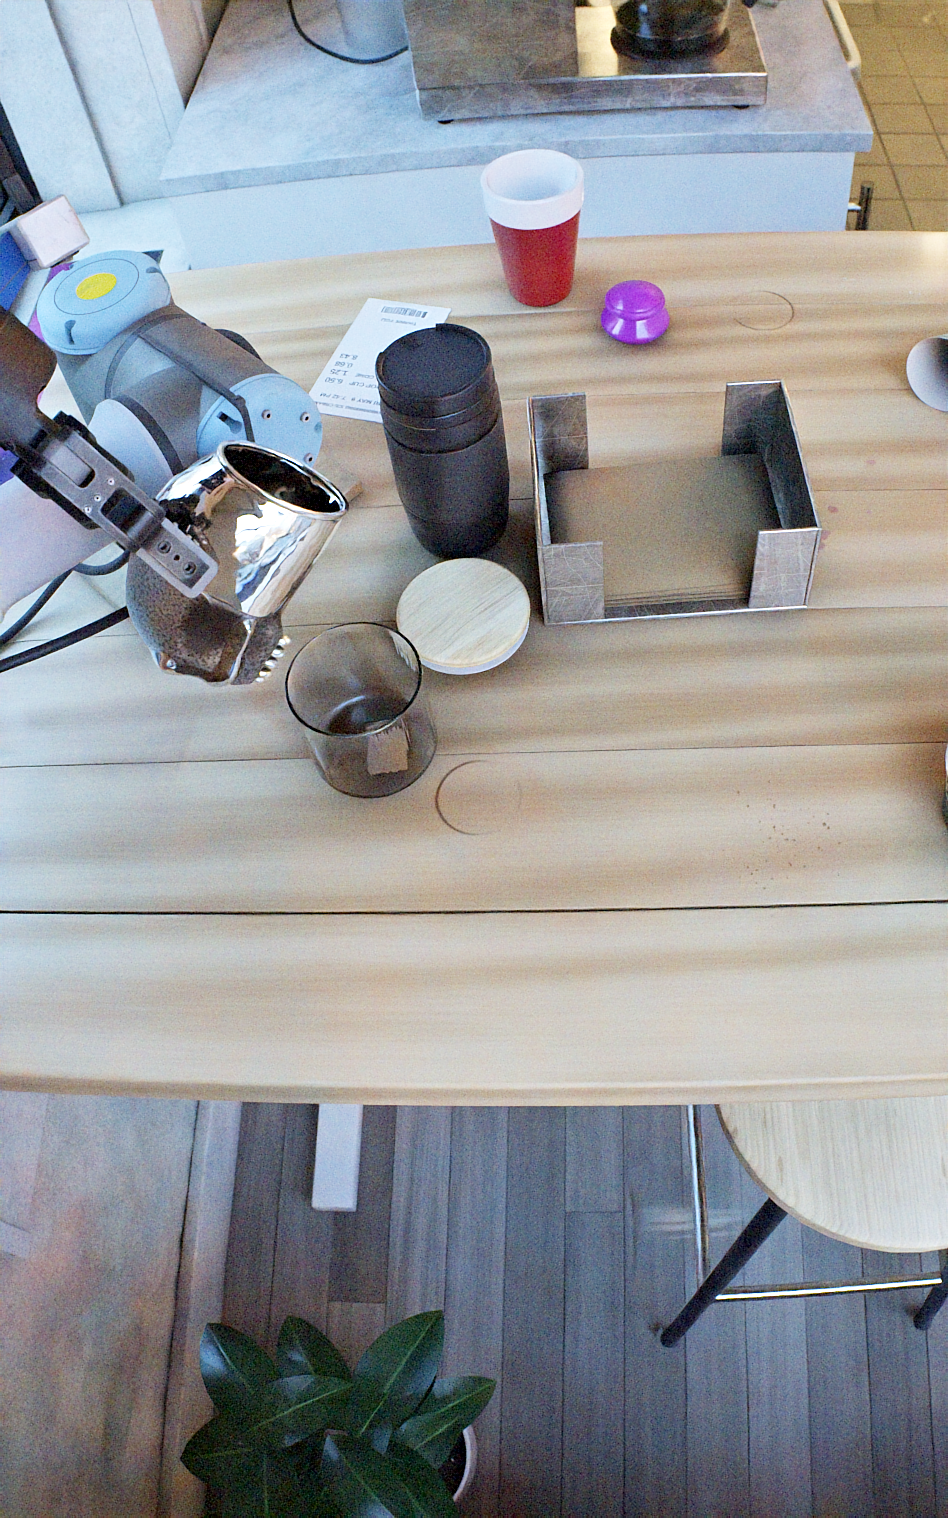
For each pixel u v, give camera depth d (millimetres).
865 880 717
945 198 2688
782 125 1370
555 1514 1444
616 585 826
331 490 622
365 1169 1708
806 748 767
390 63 1539
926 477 871
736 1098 690
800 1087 668
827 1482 1423
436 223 1514
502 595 825
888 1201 908
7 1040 725
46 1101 1147
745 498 854
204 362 704
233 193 1475
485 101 1393
